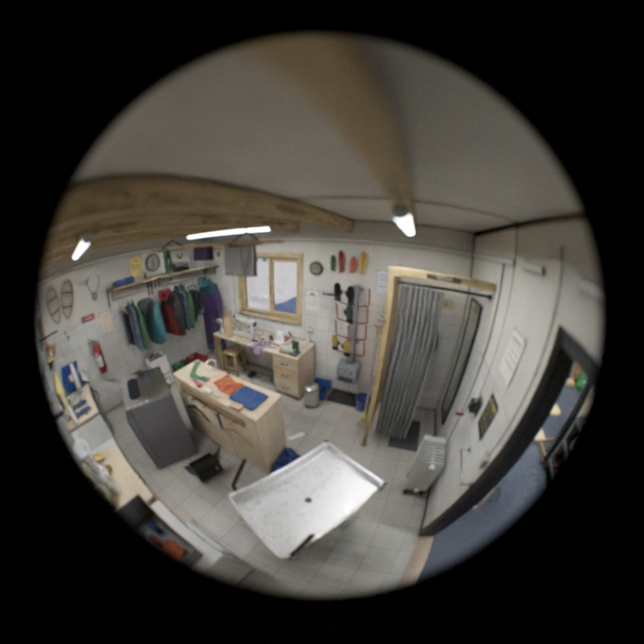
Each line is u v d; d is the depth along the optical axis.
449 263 2.406
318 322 3.385
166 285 2.995
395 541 1.157
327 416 2.984
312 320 3.418
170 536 0.542
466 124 0.258
